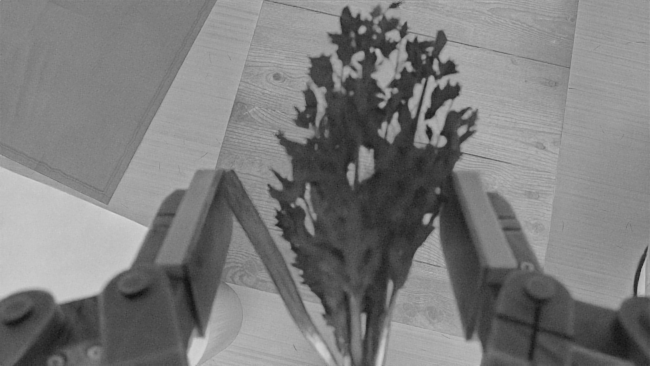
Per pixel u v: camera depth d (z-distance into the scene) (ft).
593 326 0.287
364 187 0.377
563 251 1.510
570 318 0.271
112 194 1.510
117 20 1.628
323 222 0.380
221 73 1.603
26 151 1.531
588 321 0.290
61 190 1.511
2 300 0.283
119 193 1.514
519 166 1.552
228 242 0.429
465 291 0.350
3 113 1.555
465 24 1.649
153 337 0.262
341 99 0.387
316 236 0.382
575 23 1.661
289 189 0.403
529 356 0.251
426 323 1.446
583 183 1.556
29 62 1.592
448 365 1.433
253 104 1.573
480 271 0.314
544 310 0.276
